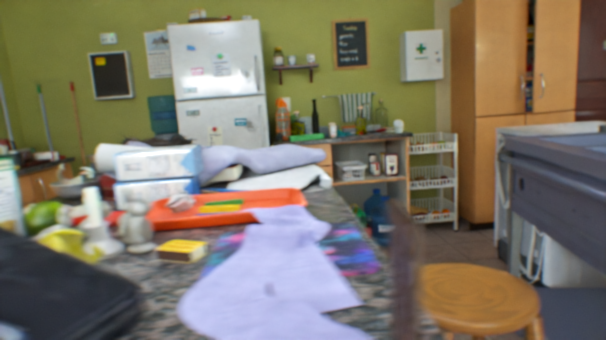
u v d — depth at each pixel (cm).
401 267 27.8
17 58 312.2
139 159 83.7
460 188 331.8
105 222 59.5
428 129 340.0
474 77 293.8
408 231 25.2
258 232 56.5
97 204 57.9
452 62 327.2
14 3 305.2
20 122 319.8
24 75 314.7
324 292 41.6
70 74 316.5
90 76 317.6
